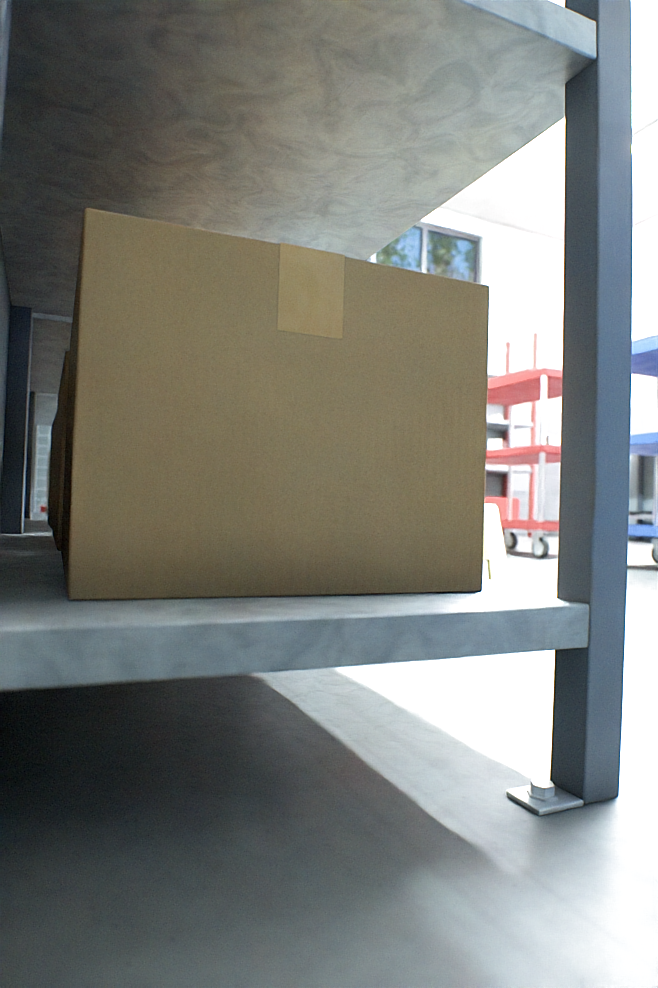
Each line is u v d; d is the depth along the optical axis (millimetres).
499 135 558
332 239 794
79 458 391
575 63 461
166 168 633
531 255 6166
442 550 490
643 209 5590
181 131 568
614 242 457
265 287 437
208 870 352
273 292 439
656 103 4114
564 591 471
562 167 4969
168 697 671
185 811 421
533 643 428
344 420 459
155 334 408
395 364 475
